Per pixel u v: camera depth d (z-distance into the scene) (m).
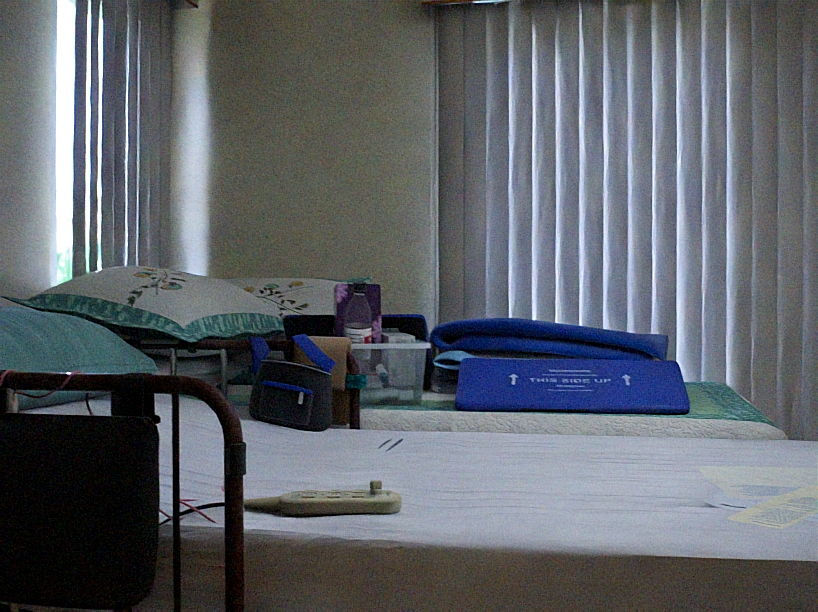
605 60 3.026
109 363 1.938
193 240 3.414
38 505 1.185
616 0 3.007
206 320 2.362
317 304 3.008
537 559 1.165
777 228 2.910
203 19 3.395
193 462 1.586
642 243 3.000
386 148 3.248
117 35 2.924
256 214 3.358
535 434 2.014
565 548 1.163
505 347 2.699
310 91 3.307
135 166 3.050
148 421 1.173
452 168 3.137
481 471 1.589
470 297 3.127
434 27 3.136
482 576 1.177
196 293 2.407
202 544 1.244
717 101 2.942
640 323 3.005
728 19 2.939
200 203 3.406
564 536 1.179
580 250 3.054
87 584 1.169
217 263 3.394
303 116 3.314
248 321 2.590
